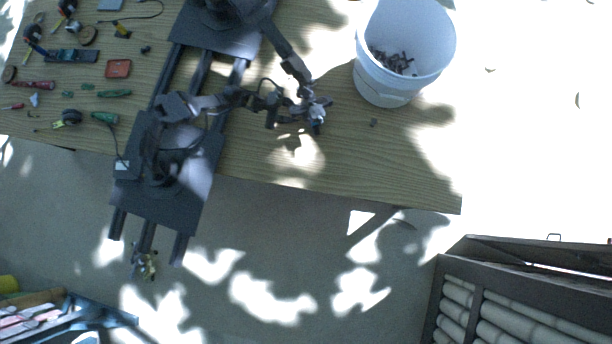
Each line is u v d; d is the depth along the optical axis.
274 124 1.261
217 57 1.391
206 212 2.135
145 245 1.285
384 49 1.384
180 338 2.063
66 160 2.169
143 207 1.292
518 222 2.120
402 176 1.345
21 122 1.376
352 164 1.350
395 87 1.091
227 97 1.135
